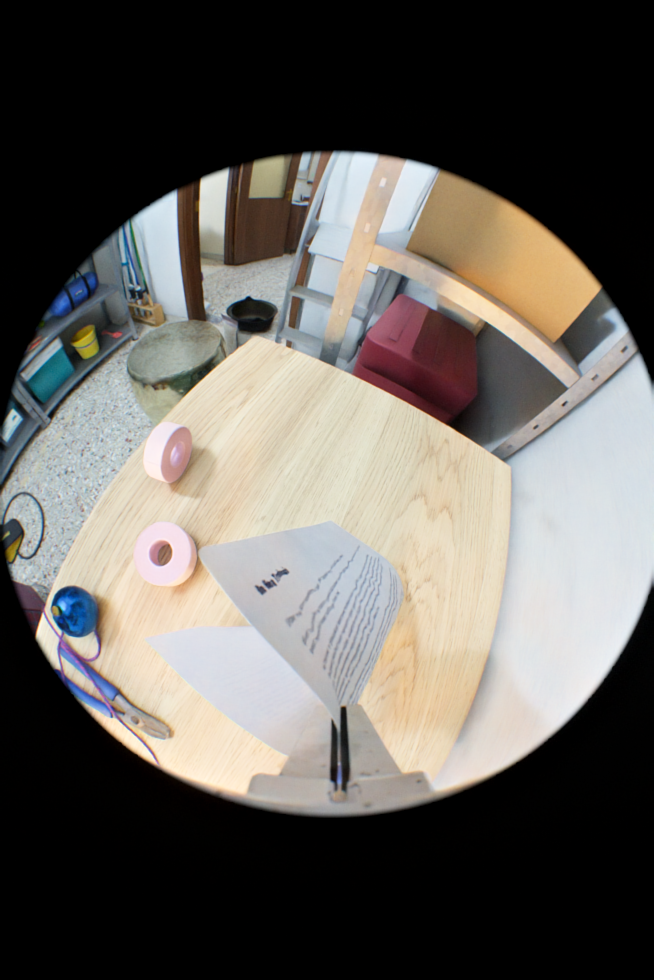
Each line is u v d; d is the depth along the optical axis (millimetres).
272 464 318
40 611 513
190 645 149
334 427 365
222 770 144
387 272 772
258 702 95
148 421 1216
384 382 677
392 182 159
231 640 167
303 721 81
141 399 930
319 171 531
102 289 969
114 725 129
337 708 57
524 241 182
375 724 207
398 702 224
